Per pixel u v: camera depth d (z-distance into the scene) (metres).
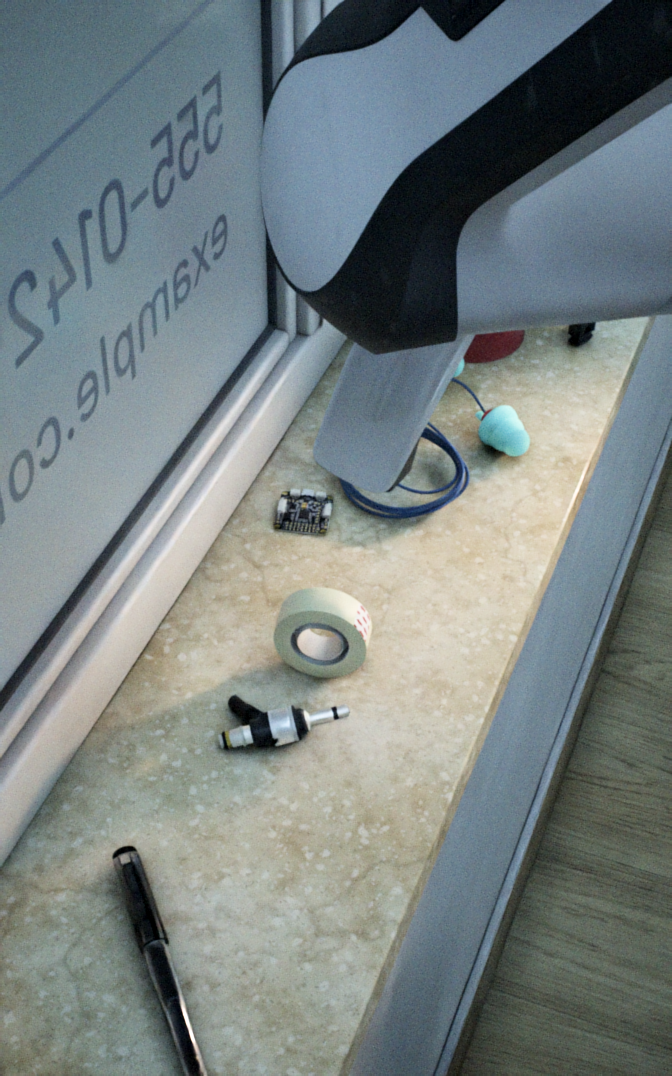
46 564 0.825
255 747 0.869
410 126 0.387
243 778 0.853
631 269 0.444
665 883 1.675
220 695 0.898
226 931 0.781
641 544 2.019
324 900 0.795
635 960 1.605
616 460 1.567
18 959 0.768
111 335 0.830
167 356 0.910
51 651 0.836
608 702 1.867
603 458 1.450
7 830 0.801
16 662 0.821
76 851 0.816
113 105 0.766
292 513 1.011
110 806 0.838
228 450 0.985
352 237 0.420
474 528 1.006
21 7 0.664
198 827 0.828
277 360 1.050
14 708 0.806
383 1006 1.028
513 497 1.029
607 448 1.461
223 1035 0.738
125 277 0.829
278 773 0.856
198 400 0.974
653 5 0.304
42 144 0.710
